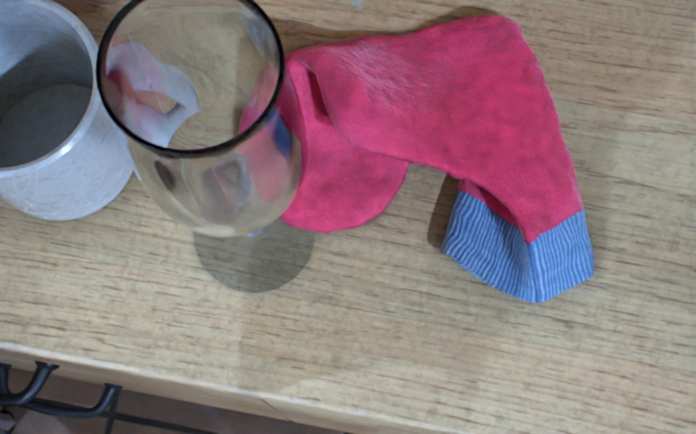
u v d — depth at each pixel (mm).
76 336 479
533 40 514
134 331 480
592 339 478
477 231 480
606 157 499
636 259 487
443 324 480
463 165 467
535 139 478
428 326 480
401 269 486
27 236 490
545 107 485
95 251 489
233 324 480
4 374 1143
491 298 483
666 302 482
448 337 479
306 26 516
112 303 483
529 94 485
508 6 518
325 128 491
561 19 516
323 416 893
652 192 495
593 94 507
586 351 477
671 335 479
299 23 516
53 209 464
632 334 479
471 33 500
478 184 466
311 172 490
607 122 503
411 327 480
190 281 485
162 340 479
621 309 482
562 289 472
